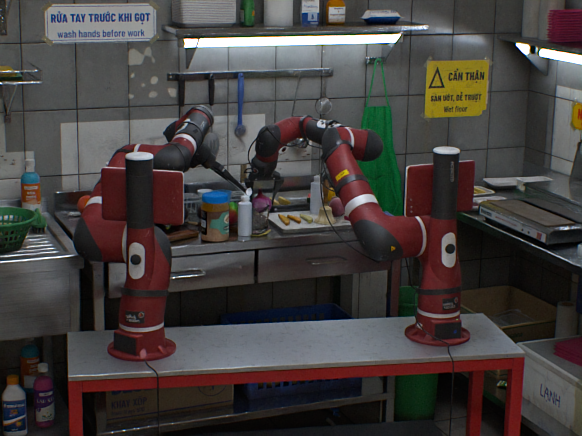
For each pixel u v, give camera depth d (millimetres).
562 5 4732
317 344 3677
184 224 4327
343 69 4790
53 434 4098
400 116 4938
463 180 3708
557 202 4335
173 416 4265
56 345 4603
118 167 3829
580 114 4804
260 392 4434
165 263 3549
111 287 3985
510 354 3632
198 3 4312
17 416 4056
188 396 4298
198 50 4543
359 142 3894
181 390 4280
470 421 4050
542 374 4346
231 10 4370
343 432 3869
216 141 4604
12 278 3841
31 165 4285
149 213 3479
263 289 4885
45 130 4392
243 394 4474
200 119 4120
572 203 4226
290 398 4444
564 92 4899
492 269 5292
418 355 3598
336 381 4536
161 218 3511
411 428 3908
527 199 4466
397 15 4691
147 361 3511
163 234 3592
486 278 5291
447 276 3678
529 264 5240
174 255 4033
